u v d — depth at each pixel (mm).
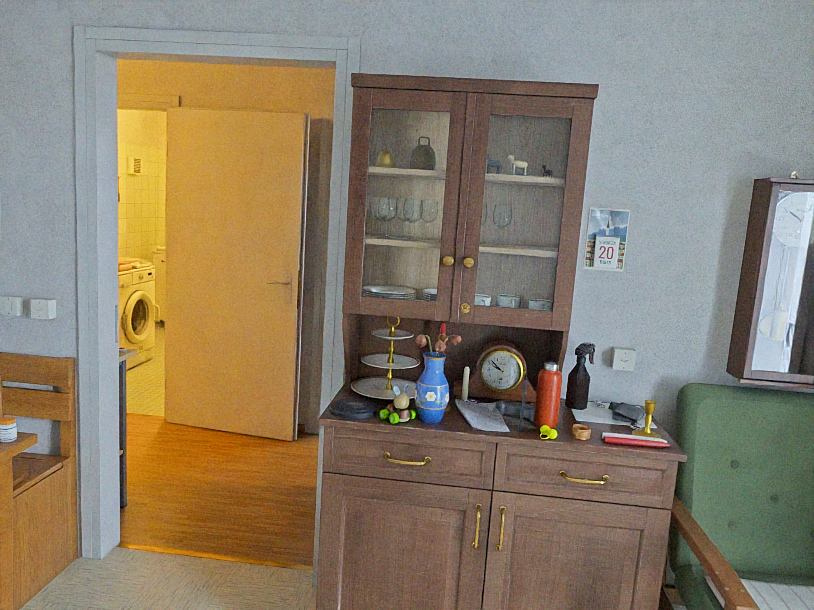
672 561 2135
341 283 2352
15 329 2534
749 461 2113
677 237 2212
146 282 5487
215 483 3389
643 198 2205
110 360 2586
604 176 2208
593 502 1910
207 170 3889
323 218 3962
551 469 1910
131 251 6632
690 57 2123
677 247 2217
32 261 2483
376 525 1997
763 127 2131
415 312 2055
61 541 2520
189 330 4069
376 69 2237
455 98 1944
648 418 1970
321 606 2058
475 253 2007
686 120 2153
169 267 4040
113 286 2565
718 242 2200
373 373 2379
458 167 1973
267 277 3895
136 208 6662
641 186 2200
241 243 3903
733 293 2220
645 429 1978
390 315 2066
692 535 1861
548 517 1932
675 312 2251
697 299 2236
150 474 3444
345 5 2216
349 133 2268
